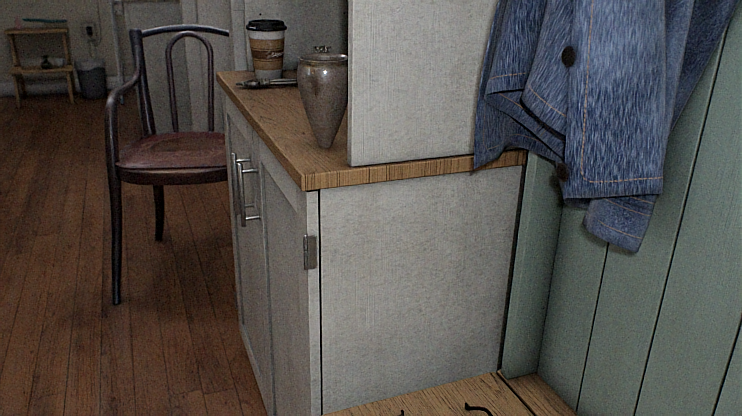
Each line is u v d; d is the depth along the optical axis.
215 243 2.389
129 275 2.146
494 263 0.991
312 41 1.477
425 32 0.798
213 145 2.101
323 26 1.474
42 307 1.947
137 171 1.868
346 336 0.936
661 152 0.554
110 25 4.664
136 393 1.583
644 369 0.738
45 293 2.025
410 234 0.909
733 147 0.590
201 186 2.950
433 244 0.931
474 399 0.893
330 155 0.878
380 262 0.908
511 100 0.668
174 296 2.023
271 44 1.326
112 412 1.518
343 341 0.937
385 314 0.948
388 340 0.969
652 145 0.552
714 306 0.632
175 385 1.615
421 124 0.846
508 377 0.934
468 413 0.866
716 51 0.594
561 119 0.555
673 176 0.660
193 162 1.933
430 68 0.820
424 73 0.819
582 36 0.524
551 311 0.896
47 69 4.283
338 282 0.894
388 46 0.786
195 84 2.966
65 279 2.112
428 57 0.813
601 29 0.517
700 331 0.653
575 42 0.527
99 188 2.901
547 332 0.911
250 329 1.556
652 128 0.548
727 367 0.630
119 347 1.762
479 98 0.643
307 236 0.848
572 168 0.562
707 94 0.609
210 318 1.908
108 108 1.900
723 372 0.633
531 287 0.880
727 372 0.628
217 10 2.869
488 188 0.930
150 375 1.651
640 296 0.727
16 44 4.486
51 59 4.604
